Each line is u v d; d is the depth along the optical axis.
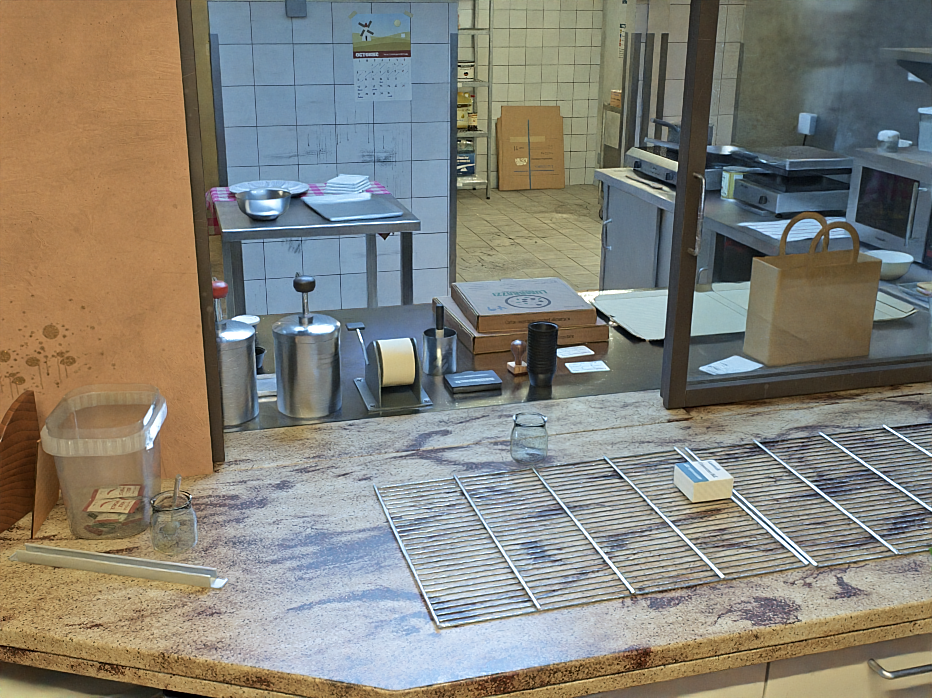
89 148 1.512
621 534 1.541
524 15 8.640
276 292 5.484
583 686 1.267
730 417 1.968
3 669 1.417
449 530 1.547
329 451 1.805
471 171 8.591
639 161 4.503
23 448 1.555
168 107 1.524
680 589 1.402
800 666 1.398
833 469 1.755
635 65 5.629
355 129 5.322
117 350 1.619
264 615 1.334
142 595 1.374
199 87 8.116
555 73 8.876
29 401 1.560
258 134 5.195
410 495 1.652
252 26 5.023
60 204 1.526
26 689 1.383
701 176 1.821
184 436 1.695
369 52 5.213
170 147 1.543
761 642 1.322
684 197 1.857
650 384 2.128
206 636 1.289
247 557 1.468
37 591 1.381
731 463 1.776
